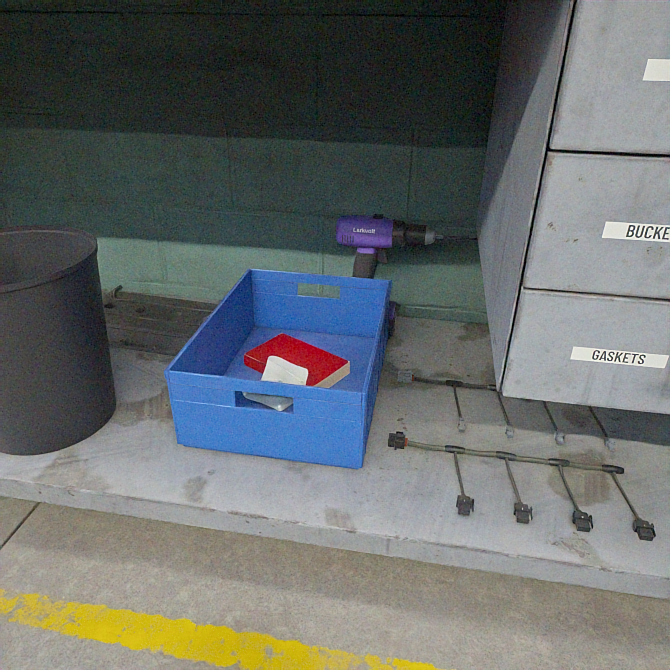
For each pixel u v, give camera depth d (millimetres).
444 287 1275
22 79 1212
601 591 877
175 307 1227
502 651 791
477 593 871
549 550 727
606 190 481
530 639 807
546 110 488
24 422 834
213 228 1305
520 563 727
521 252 545
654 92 439
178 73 1148
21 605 844
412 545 746
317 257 1295
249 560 919
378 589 875
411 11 1023
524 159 583
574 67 441
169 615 833
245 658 778
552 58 483
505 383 593
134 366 1101
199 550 936
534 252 518
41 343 782
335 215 1240
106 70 1171
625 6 416
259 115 1160
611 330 542
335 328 1188
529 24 643
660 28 418
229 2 1067
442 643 800
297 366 990
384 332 1043
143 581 883
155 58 1142
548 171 482
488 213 897
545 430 941
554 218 500
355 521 765
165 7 1094
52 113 1240
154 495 803
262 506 787
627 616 840
